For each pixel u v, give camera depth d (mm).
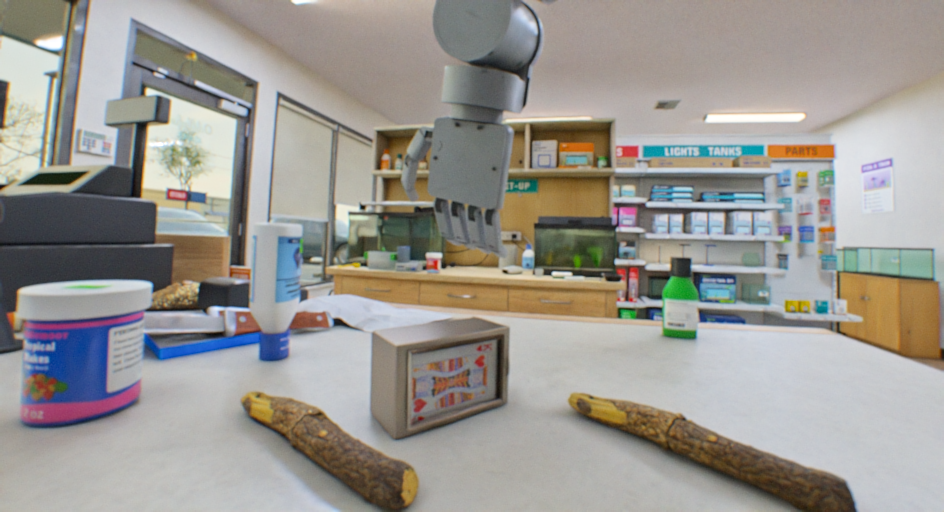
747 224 3039
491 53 310
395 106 4777
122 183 611
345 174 4405
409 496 181
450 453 232
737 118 4542
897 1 2263
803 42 2837
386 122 5275
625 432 262
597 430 265
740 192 3093
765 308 2947
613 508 183
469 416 284
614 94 4156
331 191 4125
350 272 1869
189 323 397
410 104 4696
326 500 183
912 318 3153
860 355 442
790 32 2714
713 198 3137
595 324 616
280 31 2964
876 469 211
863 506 180
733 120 4625
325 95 3925
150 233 646
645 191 3524
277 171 3346
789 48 2940
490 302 1736
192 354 388
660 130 5423
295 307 404
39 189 564
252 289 370
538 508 183
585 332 561
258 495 183
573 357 438
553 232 2039
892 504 181
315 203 3881
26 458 196
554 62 3450
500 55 322
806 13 2469
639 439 252
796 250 3204
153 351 385
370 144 4877
